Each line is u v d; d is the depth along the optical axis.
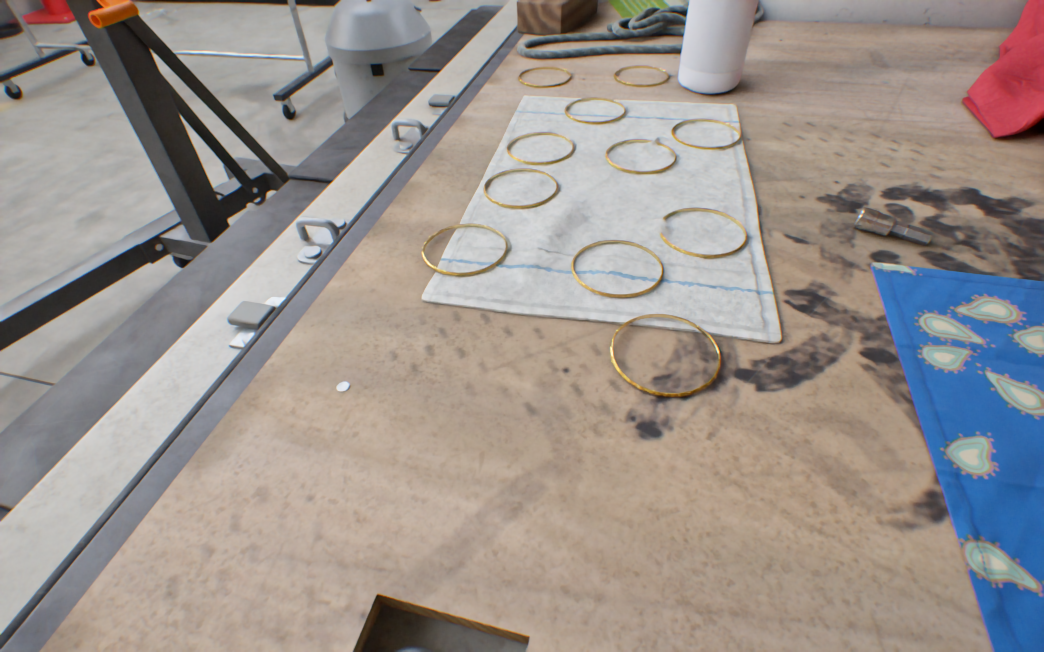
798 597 0.246
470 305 0.394
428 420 0.325
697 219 0.460
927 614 0.239
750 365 0.345
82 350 1.279
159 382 0.411
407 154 0.618
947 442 0.298
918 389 0.325
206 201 1.274
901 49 0.733
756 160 0.533
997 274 0.397
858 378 0.334
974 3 0.773
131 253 1.320
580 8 0.855
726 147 0.548
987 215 0.450
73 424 0.417
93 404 0.430
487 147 0.578
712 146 0.553
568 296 0.397
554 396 0.334
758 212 0.468
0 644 0.264
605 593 0.251
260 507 0.290
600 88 0.681
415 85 0.889
